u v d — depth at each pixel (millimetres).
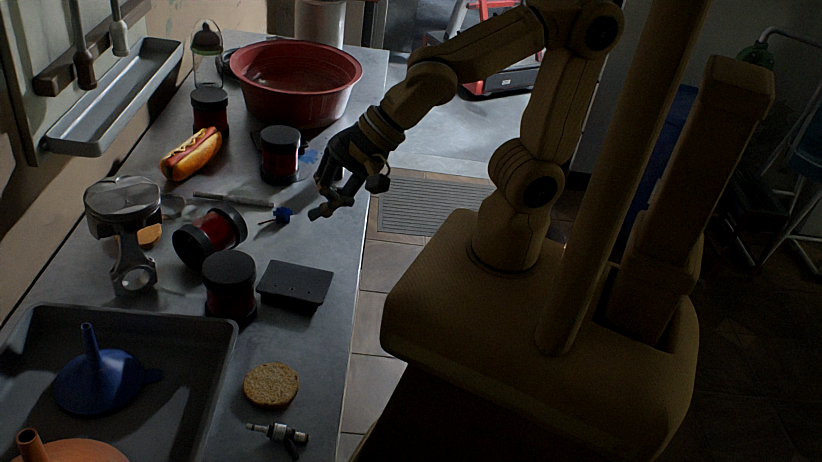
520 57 766
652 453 843
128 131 1190
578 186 2940
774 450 1900
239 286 827
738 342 2266
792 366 2203
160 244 992
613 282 996
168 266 955
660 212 806
